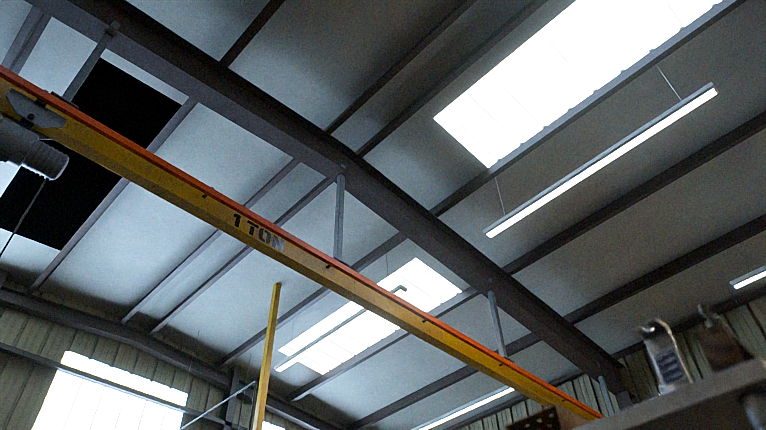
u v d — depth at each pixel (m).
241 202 6.793
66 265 7.401
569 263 7.353
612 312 7.980
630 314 7.995
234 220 4.306
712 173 6.319
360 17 5.140
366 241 7.215
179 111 5.504
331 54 5.399
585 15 5.186
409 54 5.240
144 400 7.995
